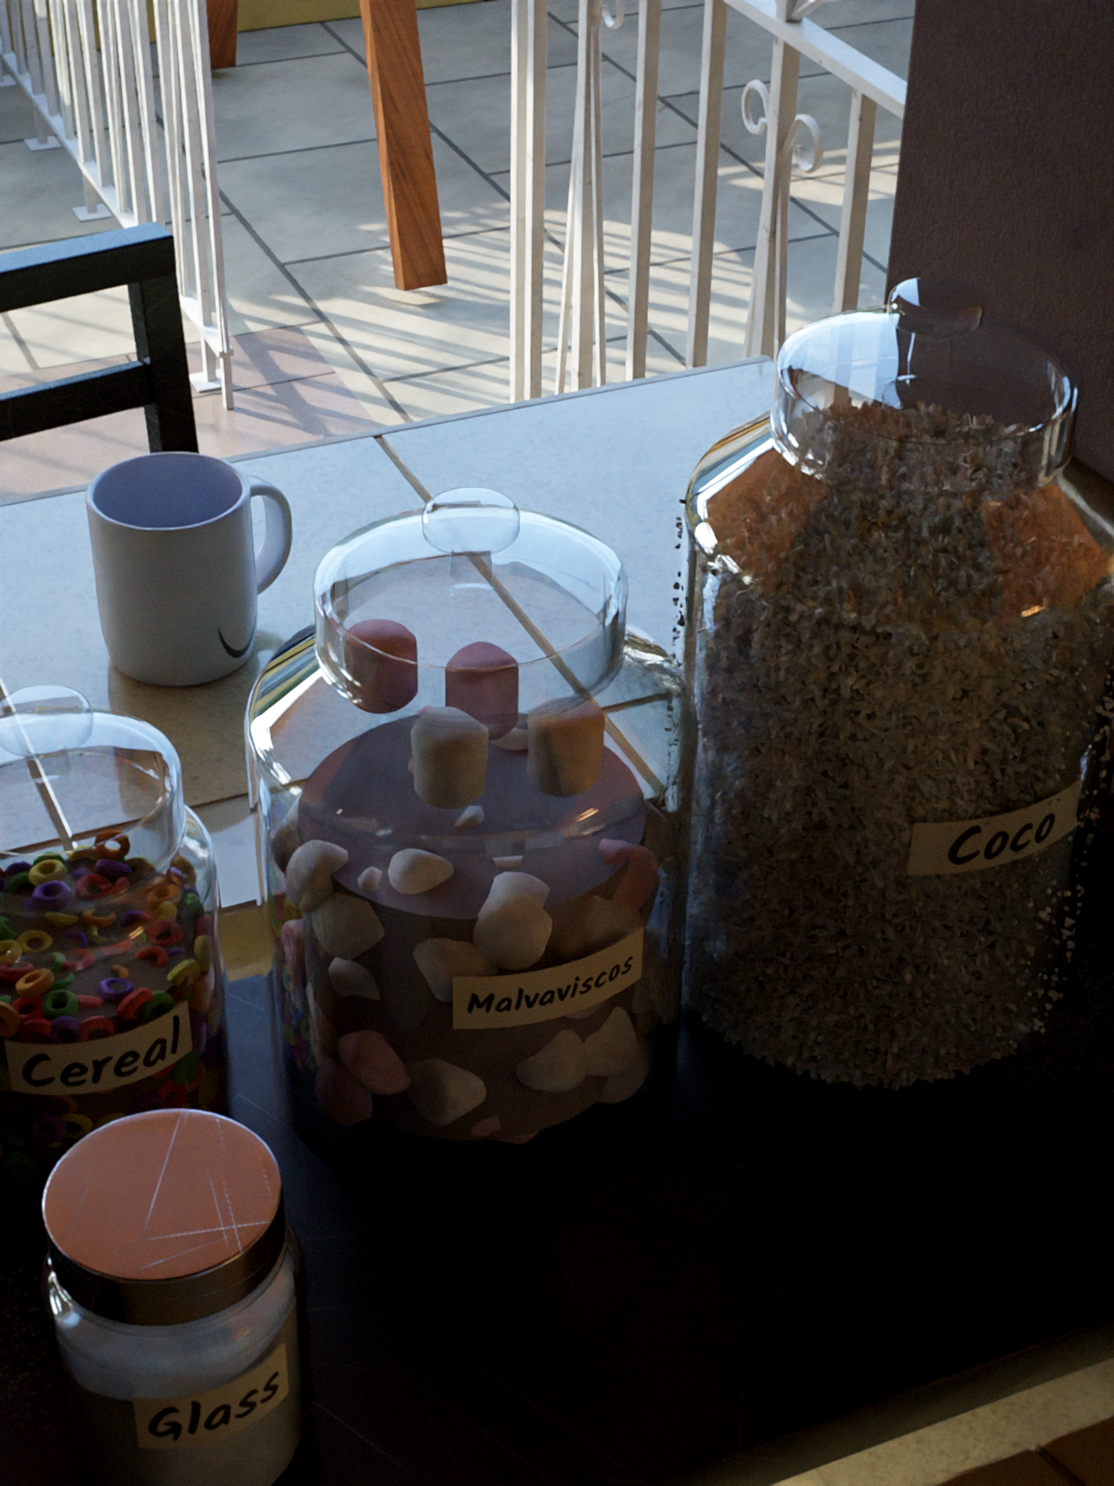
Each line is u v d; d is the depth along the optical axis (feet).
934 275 4.416
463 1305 2.806
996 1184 2.981
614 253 14.147
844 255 6.110
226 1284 2.360
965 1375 2.742
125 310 13.398
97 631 4.167
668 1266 2.861
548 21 17.506
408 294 13.633
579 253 7.676
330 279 13.781
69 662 4.085
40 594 4.263
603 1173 2.985
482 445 4.747
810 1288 2.837
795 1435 2.666
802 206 14.771
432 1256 2.868
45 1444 2.635
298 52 16.878
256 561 4.205
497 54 16.914
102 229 14.306
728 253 14.173
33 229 14.288
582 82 7.354
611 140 15.615
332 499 4.560
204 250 12.239
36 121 15.264
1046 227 4.052
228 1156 2.460
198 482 4.075
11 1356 2.734
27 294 5.116
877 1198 2.958
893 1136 3.046
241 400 12.532
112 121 13.355
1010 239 4.160
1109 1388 3.589
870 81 5.775
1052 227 4.036
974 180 4.222
